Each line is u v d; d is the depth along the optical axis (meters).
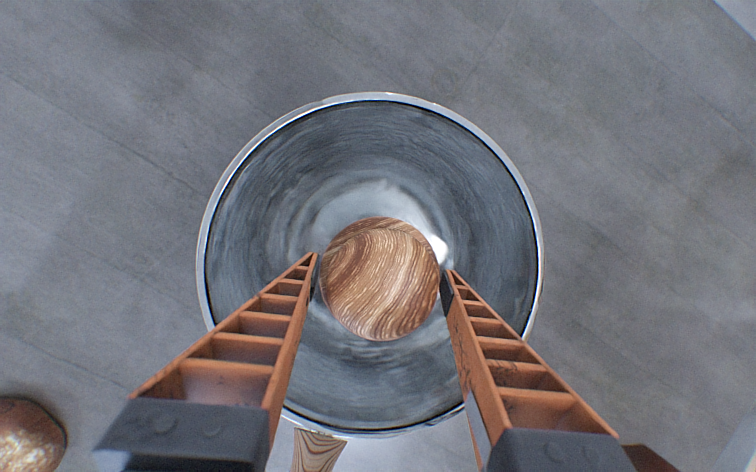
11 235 0.340
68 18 0.333
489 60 0.395
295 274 0.142
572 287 0.431
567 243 0.426
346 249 0.137
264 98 0.364
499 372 0.110
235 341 0.101
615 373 0.449
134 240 0.356
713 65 0.436
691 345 0.463
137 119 0.348
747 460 1.373
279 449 0.394
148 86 0.347
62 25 0.333
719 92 0.440
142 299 0.361
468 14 0.387
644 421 0.461
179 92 0.352
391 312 0.135
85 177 0.345
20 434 0.321
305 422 0.179
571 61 0.409
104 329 0.358
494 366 0.109
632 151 0.429
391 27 0.377
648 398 0.459
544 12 0.400
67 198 0.344
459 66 0.390
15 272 0.343
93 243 0.351
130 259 0.357
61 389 0.357
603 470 0.082
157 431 0.073
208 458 0.071
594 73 0.414
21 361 0.349
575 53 0.409
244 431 0.076
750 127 0.451
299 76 0.367
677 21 0.424
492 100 0.399
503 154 0.179
